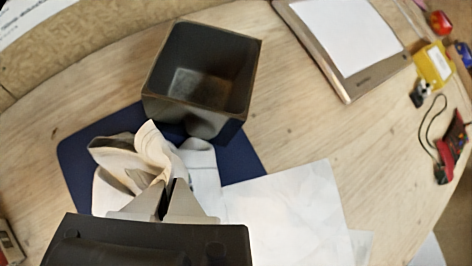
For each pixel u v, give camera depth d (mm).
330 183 352
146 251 52
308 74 394
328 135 373
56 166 259
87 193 262
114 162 255
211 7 383
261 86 364
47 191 246
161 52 228
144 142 146
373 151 391
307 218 328
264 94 362
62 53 265
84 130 280
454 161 436
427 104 480
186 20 244
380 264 341
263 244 302
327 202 343
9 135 241
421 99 441
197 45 278
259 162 330
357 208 355
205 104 320
